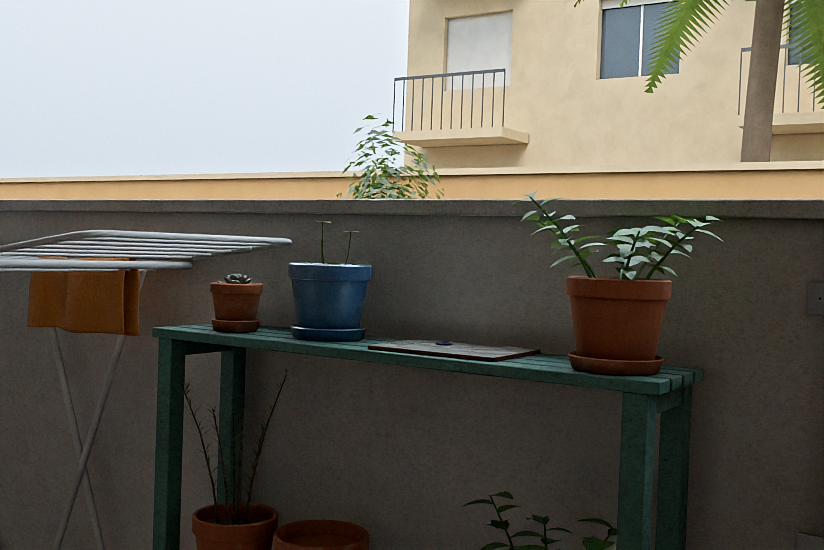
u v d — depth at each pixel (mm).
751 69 10036
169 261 1776
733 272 1239
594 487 1344
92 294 1751
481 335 1446
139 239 1362
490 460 1437
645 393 1093
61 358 1935
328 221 1610
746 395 1229
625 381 1106
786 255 1202
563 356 1325
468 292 1459
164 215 1833
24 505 2076
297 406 1647
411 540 1516
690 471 1269
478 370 1214
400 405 1528
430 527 1496
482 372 1211
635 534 1101
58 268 1493
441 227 1486
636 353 1135
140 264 1626
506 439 1422
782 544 1204
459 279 1468
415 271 1512
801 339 1192
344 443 1590
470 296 1457
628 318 1125
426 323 1501
